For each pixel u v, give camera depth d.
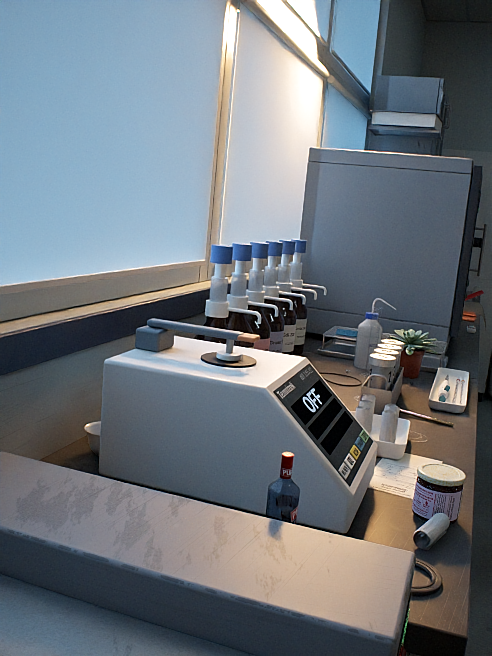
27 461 0.848
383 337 2.163
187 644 0.598
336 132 2.995
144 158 1.380
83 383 1.209
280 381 0.985
